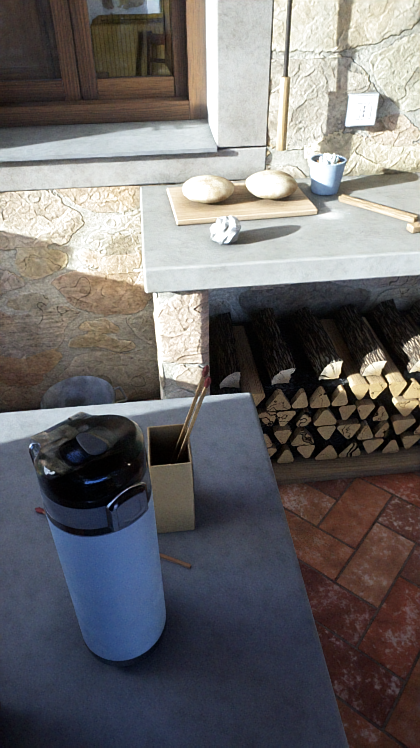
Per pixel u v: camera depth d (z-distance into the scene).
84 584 0.420
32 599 0.560
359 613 1.564
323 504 1.869
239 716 0.472
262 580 0.573
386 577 1.651
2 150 1.687
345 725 1.340
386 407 1.890
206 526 0.628
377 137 1.760
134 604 0.445
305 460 1.975
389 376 1.813
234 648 0.518
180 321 1.439
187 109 1.880
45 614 0.547
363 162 1.799
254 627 0.534
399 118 1.733
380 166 1.815
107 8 5.623
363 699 1.386
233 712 0.475
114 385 2.246
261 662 0.508
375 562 1.692
